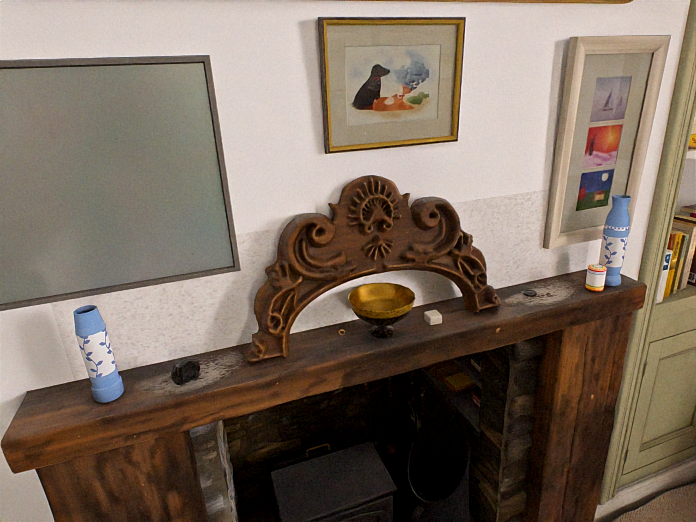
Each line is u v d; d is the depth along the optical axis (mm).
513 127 995
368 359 889
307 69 809
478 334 969
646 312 1333
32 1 650
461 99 931
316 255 878
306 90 819
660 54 1029
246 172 829
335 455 1460
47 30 666
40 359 809
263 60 779
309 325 976
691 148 1276
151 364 881
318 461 1440
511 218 1073
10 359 792
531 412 1227
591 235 1154
